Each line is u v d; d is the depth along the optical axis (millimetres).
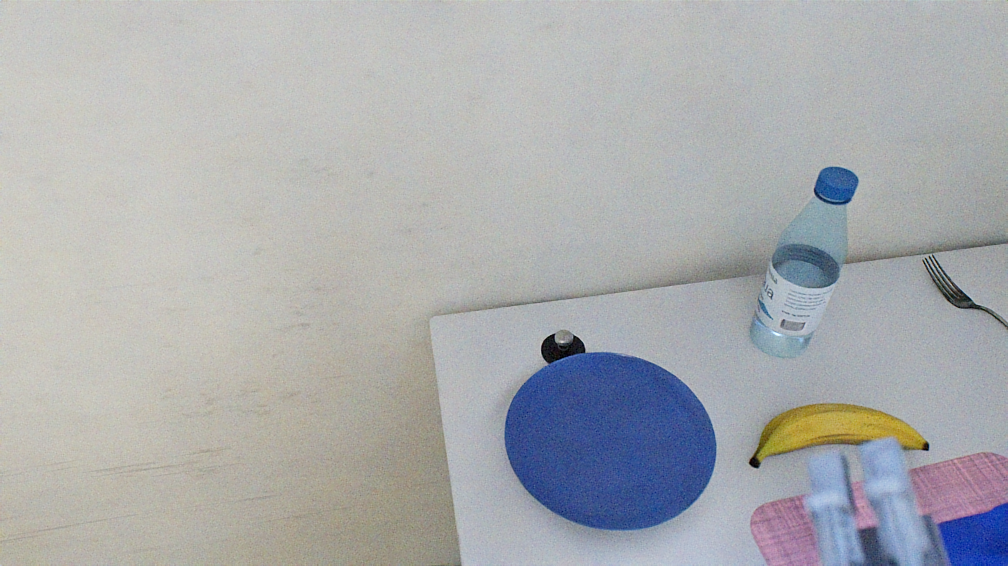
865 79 738
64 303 764
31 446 910
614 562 633
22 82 600
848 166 816
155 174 678
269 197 717
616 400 746
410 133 694
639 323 829
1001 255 906
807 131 772
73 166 659
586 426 725
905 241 920
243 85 633
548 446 707
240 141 670
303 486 1070
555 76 678
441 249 800
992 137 822
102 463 956
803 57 708
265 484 1051
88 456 942
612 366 767
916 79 749
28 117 621
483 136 710
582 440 713
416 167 721
